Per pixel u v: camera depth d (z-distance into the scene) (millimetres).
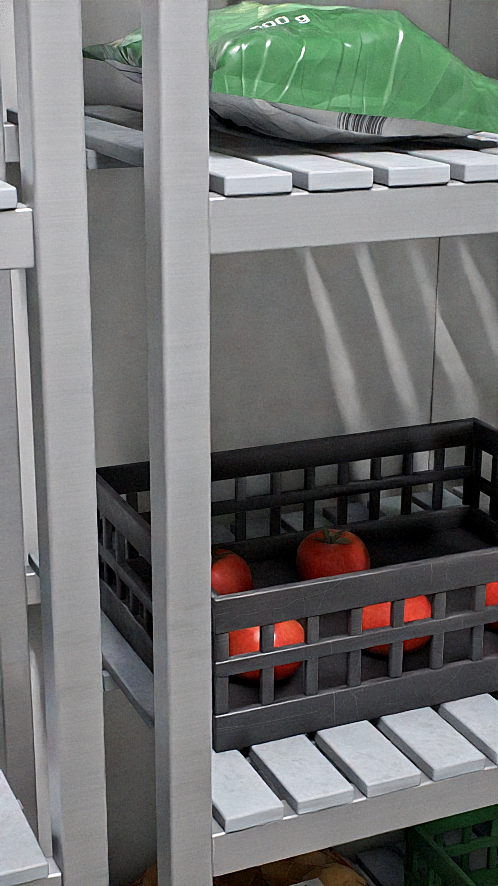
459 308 1505
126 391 1376
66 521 813
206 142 781
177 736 887
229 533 1403
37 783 1464
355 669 1030
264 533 1404
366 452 1328
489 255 1500
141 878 1382
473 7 1407
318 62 858
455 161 865
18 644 1346
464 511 1395
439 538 1372
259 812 933
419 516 1374
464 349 1522
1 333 1250
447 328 1506
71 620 833
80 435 801
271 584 1265
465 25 1410
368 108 881
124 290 1344
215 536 1396
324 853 1389
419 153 904
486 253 1498
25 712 1371
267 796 949
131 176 1314
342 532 1245
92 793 874
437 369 1516
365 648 1123
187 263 797
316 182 816
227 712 995
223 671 982
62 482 805
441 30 1400
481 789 1010
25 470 1357
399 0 1373
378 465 1339
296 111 887
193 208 789
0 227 750
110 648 1159
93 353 1350
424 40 886
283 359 1436
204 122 777
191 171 782
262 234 814
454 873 1404
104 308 1341
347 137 910
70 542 818
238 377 1421
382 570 1014
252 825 933
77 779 867
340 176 821
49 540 814
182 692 879
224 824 926
